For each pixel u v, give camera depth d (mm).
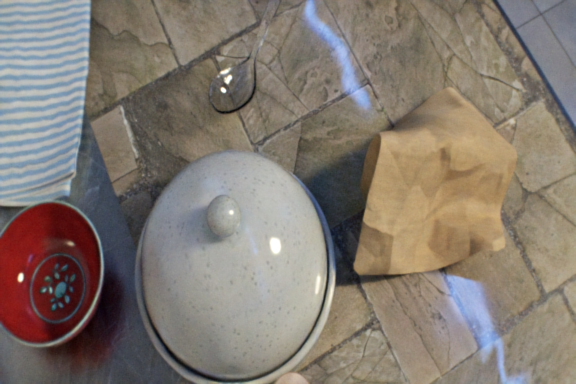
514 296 565
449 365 546
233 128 616
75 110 606
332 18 656
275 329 495
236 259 478
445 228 573
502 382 541
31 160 595
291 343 514
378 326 557
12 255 550
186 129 616
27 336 527
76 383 541
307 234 511
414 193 540
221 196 471
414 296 565
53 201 545
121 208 590
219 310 480
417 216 551
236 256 478
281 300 490
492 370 544
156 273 498
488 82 634
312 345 534
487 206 589
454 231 568
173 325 497
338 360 548
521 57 643
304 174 602
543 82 636
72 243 567
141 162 605
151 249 505
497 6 665
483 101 627
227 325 483
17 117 599
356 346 552
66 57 623
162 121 619
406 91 630
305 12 658
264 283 483
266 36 649
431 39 649
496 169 573
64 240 568
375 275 571
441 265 567
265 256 484
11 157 593
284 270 490
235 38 648
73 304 553
